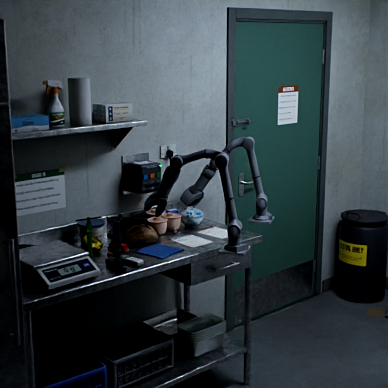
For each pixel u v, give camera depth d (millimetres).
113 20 3463
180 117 3887
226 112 4137
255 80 4265
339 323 4600
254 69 4242
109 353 3537
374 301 4951
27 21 3140
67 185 3442
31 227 3341
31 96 3219
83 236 3375
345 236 4918
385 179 5102
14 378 2462
